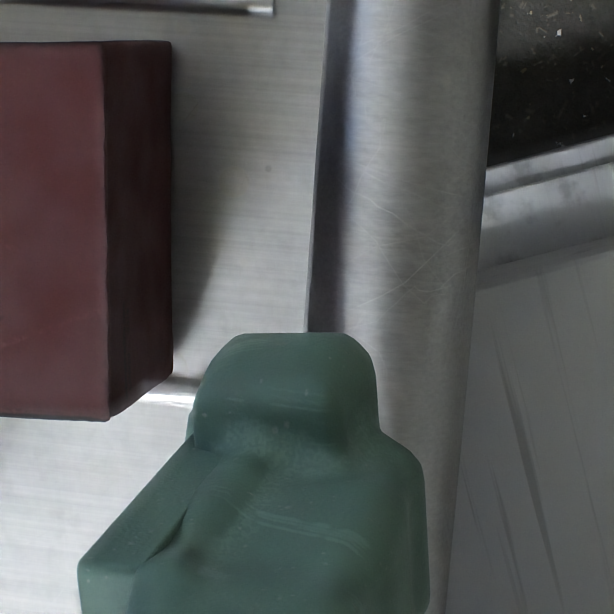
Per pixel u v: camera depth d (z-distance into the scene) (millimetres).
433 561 320
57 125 279
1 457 347
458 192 306
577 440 404
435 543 320
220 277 332
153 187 314
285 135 325
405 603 119
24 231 283
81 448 344
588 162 1054
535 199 1053
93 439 343
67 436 344
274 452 126
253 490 120
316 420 126
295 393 126
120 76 286
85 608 107
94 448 343
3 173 282
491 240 1062
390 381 308
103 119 277
